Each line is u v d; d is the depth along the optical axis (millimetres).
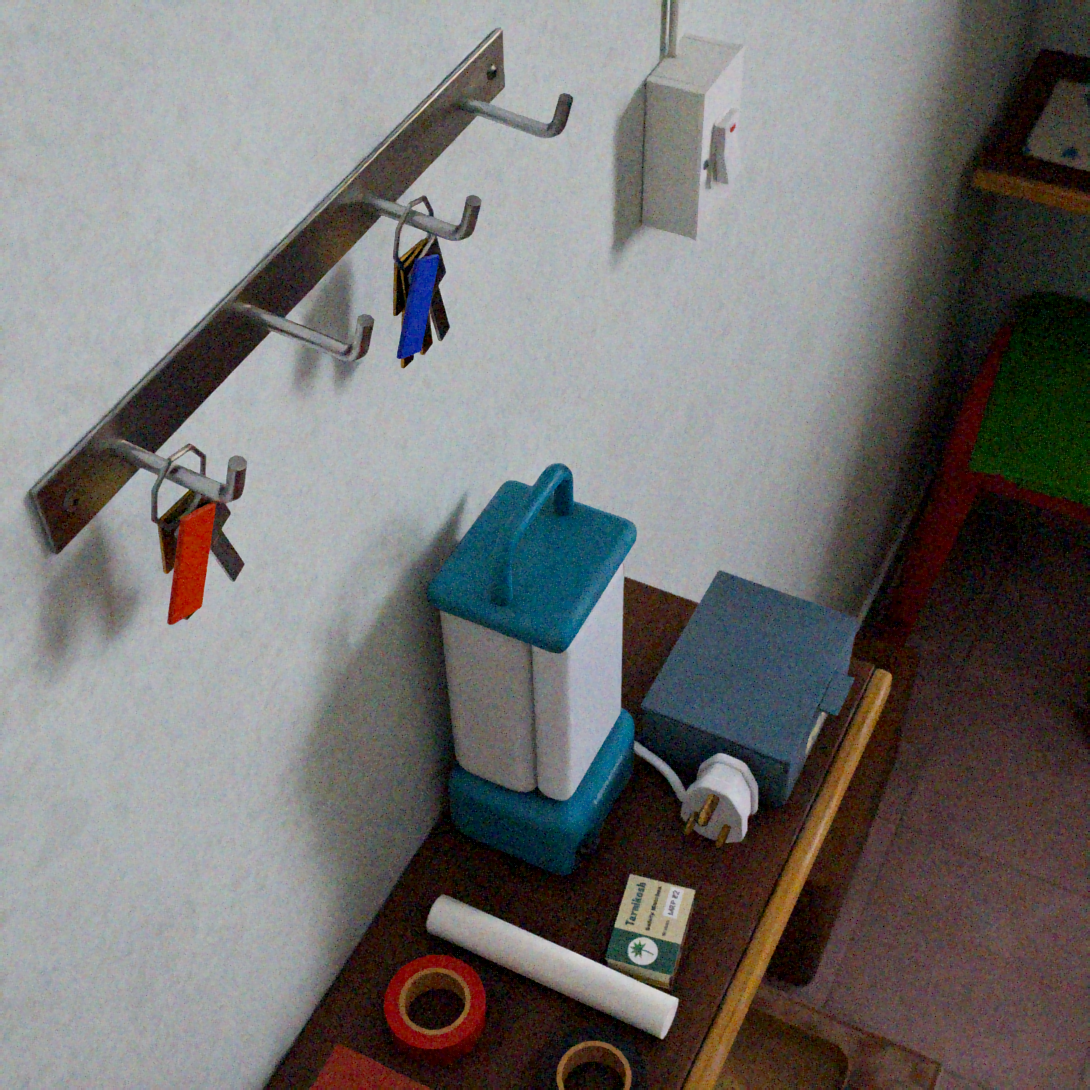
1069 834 2133
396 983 815
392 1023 800
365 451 672
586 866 880
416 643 793
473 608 735
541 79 712
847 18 1156
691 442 1143
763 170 1085
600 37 757
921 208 1678
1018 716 2268
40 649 507
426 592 783
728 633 928
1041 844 2123
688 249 989
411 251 607
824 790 911
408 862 886
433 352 701
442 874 879
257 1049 776
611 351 918
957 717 2269
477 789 849
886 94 1352
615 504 1023
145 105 467
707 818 847
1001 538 2504
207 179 507
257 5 501
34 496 476
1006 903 2064
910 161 1542
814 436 1552
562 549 756
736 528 1369
